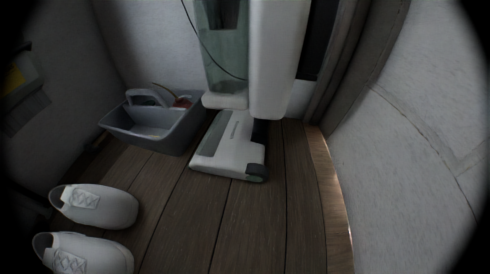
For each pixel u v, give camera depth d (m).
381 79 0.161
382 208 0.121
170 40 0.305
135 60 0.363
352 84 0.244
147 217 0.192
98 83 0.326
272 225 0.203
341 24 0.195
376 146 0.165
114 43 0.300
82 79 0.251
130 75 0.420
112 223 0.131
